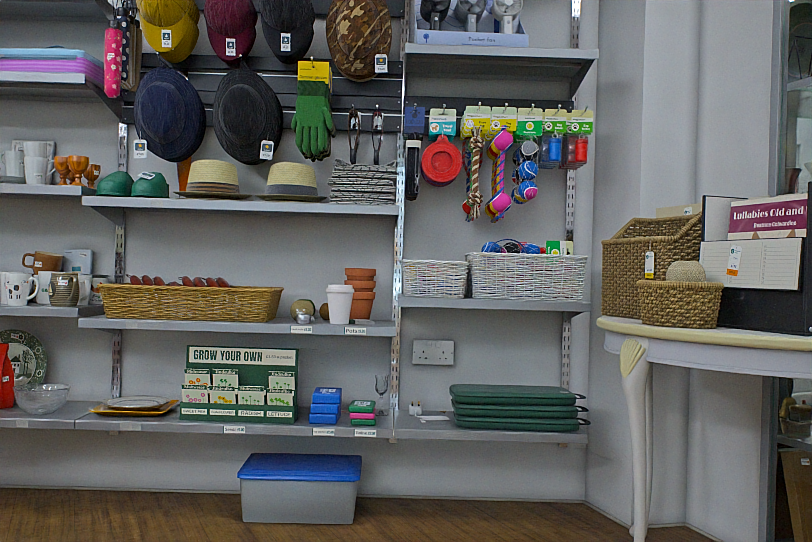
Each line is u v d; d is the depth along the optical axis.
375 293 2.702
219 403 2.485
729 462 2.401
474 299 2.453
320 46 2.811
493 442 2.815
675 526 2.572
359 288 2.658
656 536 2.466
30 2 2.600
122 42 2.569
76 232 2.802
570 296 2.476
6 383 2.600
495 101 2.784
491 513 2.653
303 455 2.706
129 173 2.804
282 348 2.534
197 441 2.805
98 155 2.803
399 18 2.814
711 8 2.544
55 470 2.800
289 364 2.533
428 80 2.815
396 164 2.527
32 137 2.801
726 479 2.412
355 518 2.557
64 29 2.803
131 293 2.713
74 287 2.462
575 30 2.806
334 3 2.583
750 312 1.834
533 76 2.800
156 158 2.805
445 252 2.814
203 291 2.461
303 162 2.810
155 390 2.804
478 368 2.815
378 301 2.812
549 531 2.484
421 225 2.814
